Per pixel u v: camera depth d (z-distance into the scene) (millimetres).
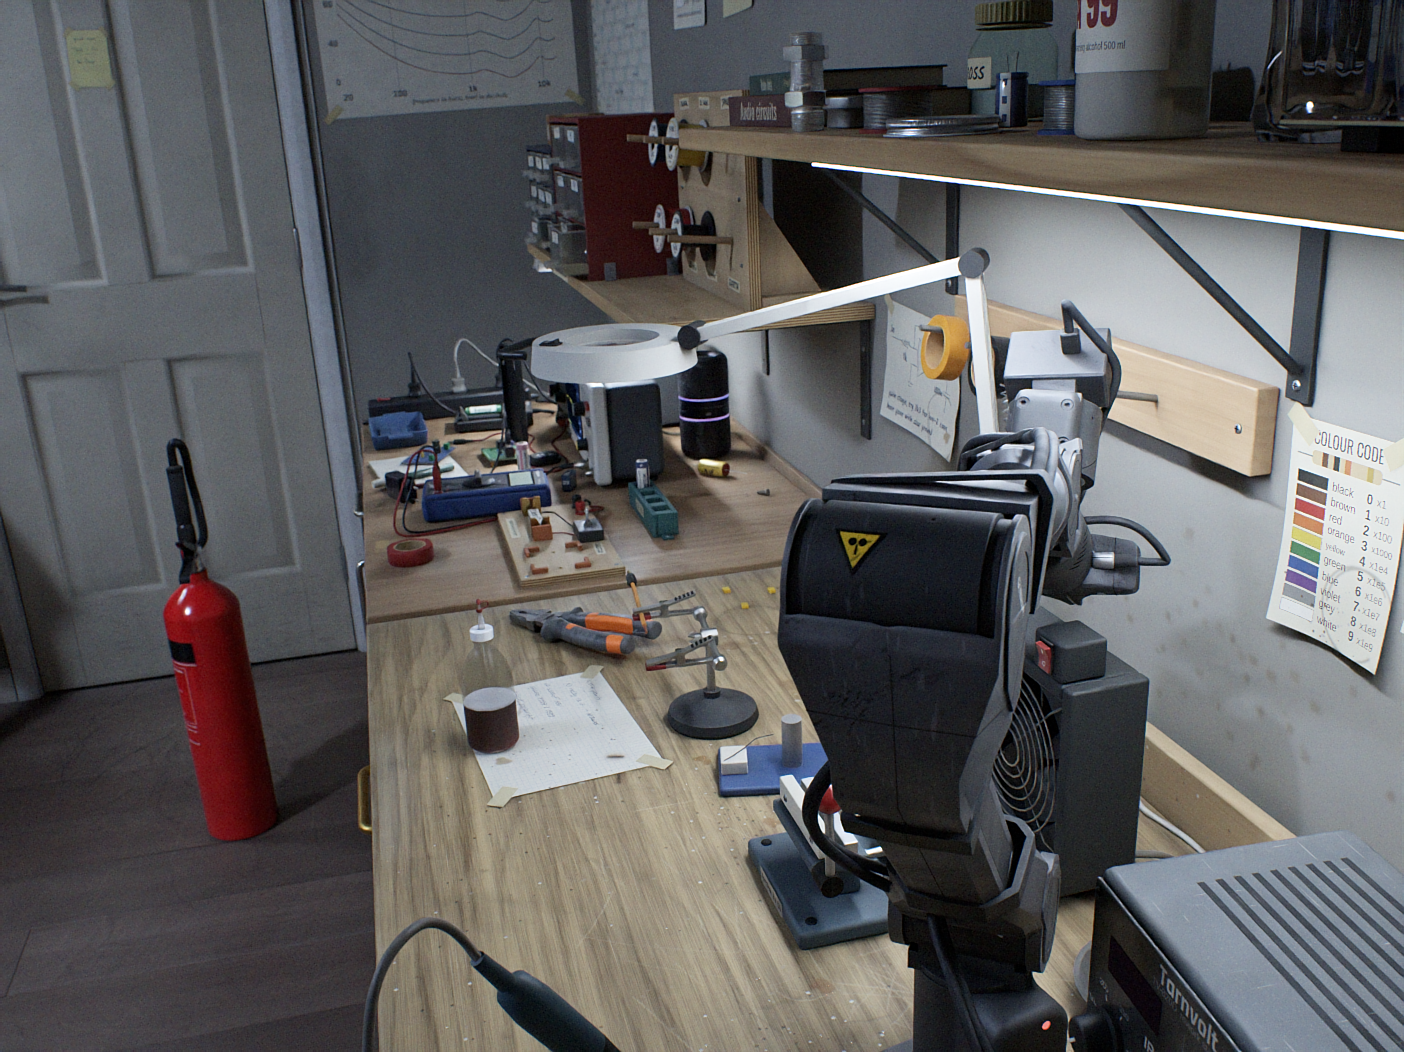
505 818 1008
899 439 1449
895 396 1435
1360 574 759
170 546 3111
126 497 3051
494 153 3017
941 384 1315
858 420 1570
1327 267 756
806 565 452
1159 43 589
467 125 2982
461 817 1013
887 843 533
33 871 2390
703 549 1582
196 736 2395
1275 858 567
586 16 2973
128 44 2755
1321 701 811
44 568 3049
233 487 3110
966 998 615
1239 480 865
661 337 1155
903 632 439
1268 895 542
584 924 873
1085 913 855
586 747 1111
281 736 2877
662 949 843
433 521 1735
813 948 836
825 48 944
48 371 2917
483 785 1059
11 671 3100
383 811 1027
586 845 966
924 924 659
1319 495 786
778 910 872
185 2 2756
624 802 1023
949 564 433
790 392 1823
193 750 2418
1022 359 843
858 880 865
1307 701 824
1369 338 730
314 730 2898
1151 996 526
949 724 448
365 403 3123
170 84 2799
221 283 2954
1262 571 853
